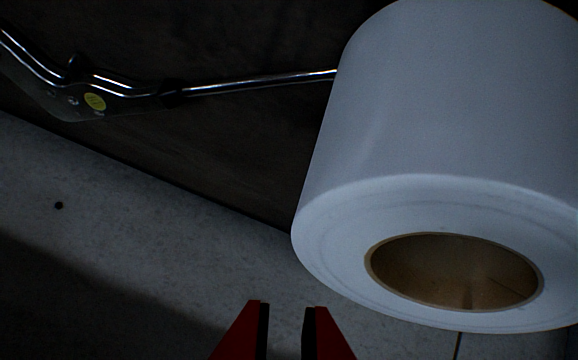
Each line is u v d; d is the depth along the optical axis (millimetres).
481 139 187
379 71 230
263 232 539
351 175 206
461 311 273
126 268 495
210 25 322
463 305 272
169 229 520
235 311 499
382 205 207
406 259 284
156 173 514
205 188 505
